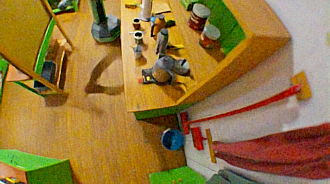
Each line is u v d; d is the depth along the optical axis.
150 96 0.936
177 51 1.148
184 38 0.691
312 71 0.212
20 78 0.916
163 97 0.942
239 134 0.567
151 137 1.564
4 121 1.210
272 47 0.317
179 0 0.858
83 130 1.491
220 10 0.648
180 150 1.502
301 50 0.251
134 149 1.464
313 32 0.196
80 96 1.711
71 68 1.898
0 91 1.385
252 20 0.263
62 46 1.811
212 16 0.735
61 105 1.599
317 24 0.176
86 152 1.351
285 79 0.323
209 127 0.896
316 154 0.106
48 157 1.184
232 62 0.359
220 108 0.761
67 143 1.358
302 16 0.225
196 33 0.720
